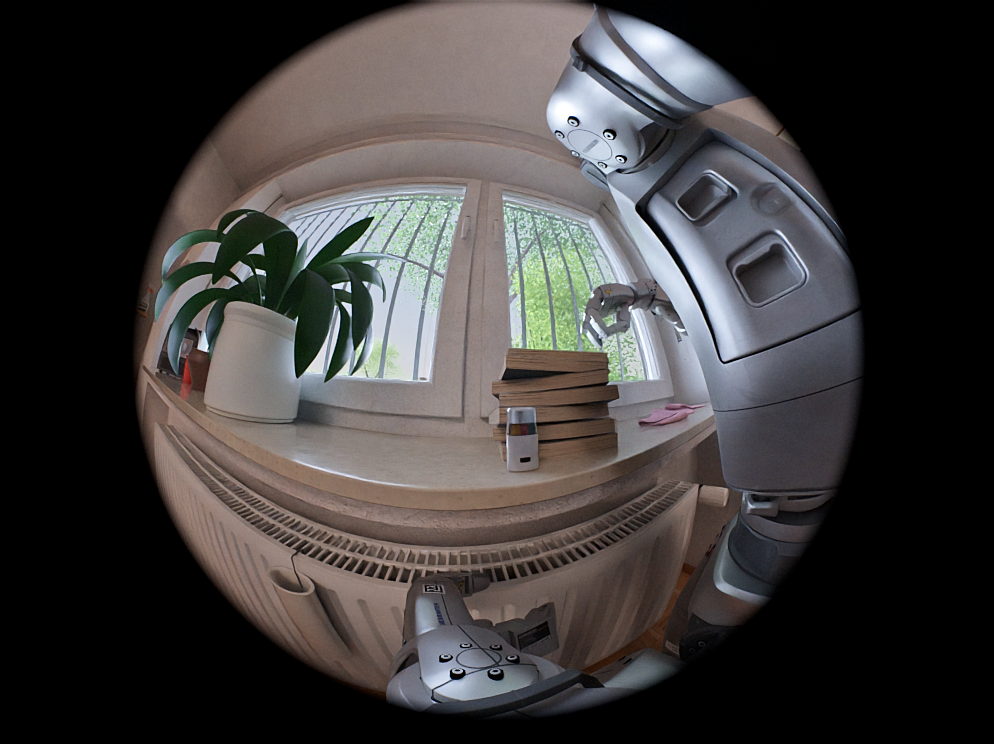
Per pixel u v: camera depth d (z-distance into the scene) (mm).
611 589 109
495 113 509
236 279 123
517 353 262
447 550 175
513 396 237
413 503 104
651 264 96
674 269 68
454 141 572
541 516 149
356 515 110
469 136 606
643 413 508
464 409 408
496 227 532
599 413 230
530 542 200
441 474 145
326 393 322
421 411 366
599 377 224
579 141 59
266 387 156
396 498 102
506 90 355
